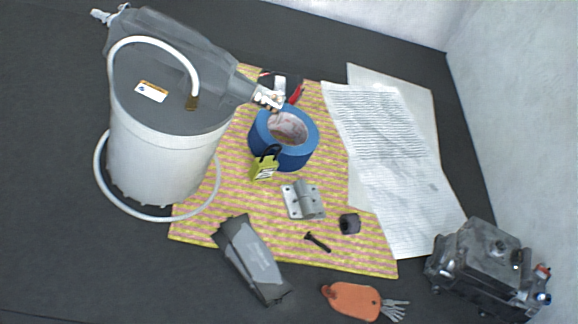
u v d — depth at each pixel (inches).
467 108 54.74
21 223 33.24
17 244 32.37
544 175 43.07
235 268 36.09
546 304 37.95
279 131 45.05
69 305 31.41
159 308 33.30
